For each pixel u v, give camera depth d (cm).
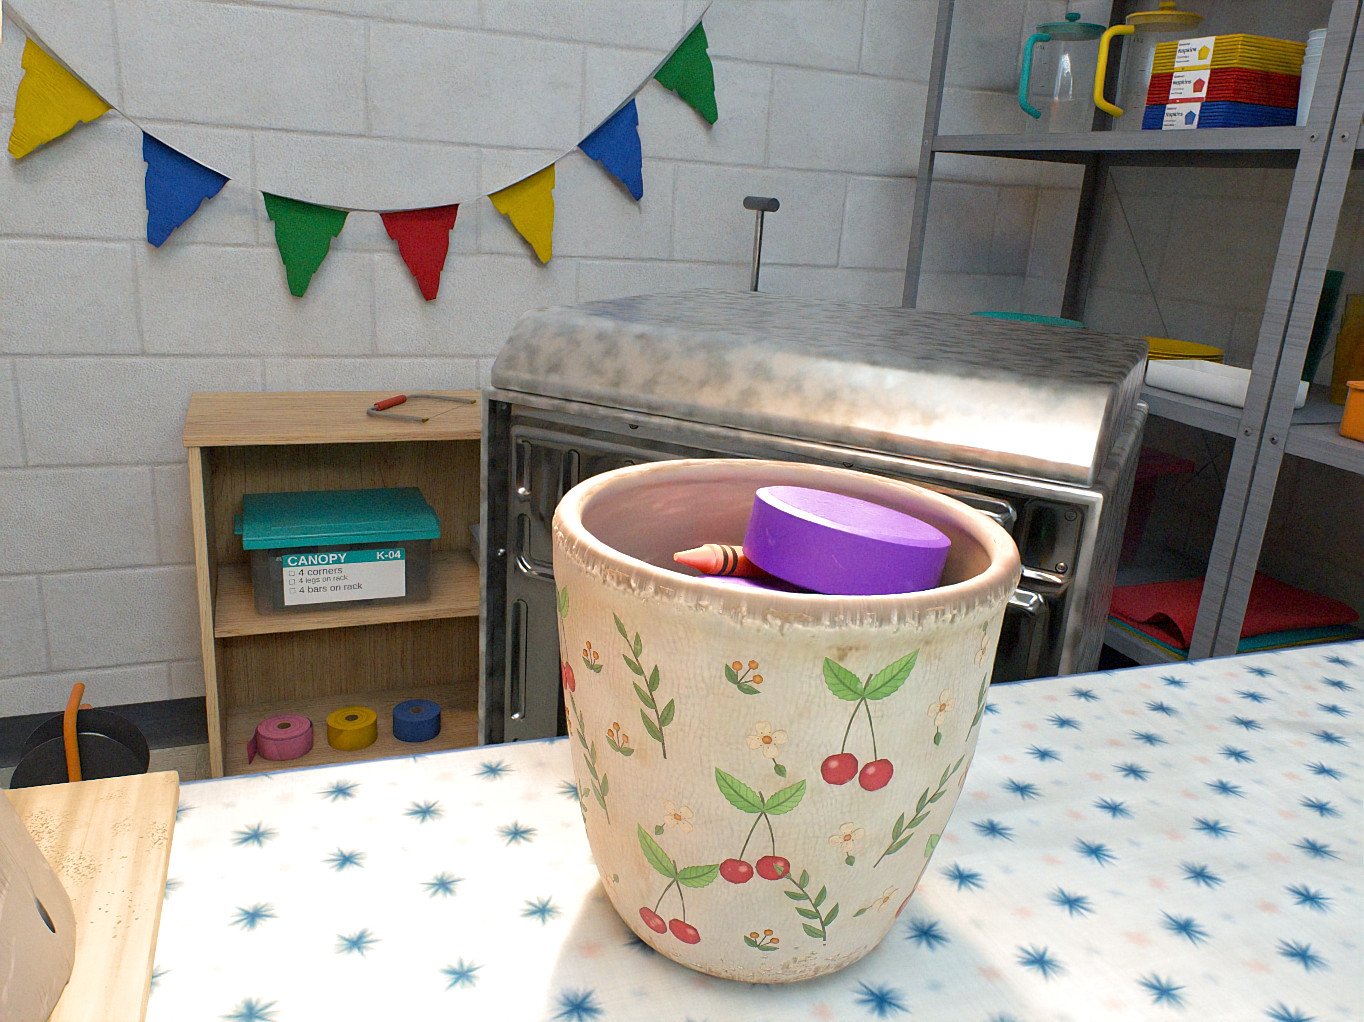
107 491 193.3
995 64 233.9
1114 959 48.7
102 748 173.5
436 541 215.7
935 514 50.3
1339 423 148.0
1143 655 163.6
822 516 45.0
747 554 47.4
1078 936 50.1
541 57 198.7
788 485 54.6
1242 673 80.4
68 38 171.4
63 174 176.6
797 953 43.3
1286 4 186.7
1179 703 74.8
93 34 172.4
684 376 122.4
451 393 205.6
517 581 138.7
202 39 178.1
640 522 52.3
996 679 112.4
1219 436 204.2
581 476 130.3
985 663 42.0
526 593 138.5
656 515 53.0
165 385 191.7
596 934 48.1
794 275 231.1
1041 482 105.1
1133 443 130.2
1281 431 139.3
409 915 48.5
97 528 194.6
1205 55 157.9
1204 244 205.3
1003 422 107.5
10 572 191.4
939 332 140.9
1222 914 52.4
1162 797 62.5
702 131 214.2
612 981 45.3
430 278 199.3
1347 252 178.8
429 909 49.0
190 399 193.9
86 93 171.2
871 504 51.4
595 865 52.9
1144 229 218.9
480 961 46.0
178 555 201.1
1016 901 52.3
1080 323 211.2
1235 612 147.3
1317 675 81.0
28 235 177.4
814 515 44.8
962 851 56.0
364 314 200.7
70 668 200.0
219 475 196.5
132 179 180.4
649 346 126.4
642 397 123.0
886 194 233.4
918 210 212.4
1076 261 232.4
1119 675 78.6
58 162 175.8
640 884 43.8
